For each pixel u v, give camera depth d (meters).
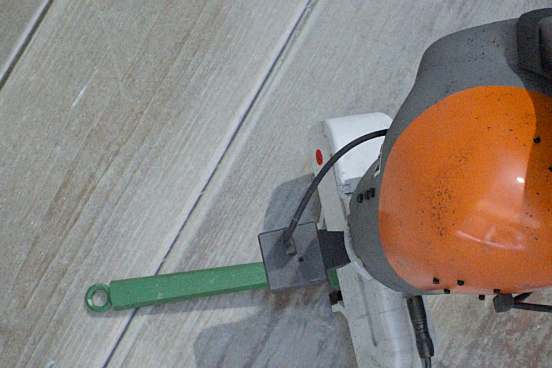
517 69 0.784
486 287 0.776
